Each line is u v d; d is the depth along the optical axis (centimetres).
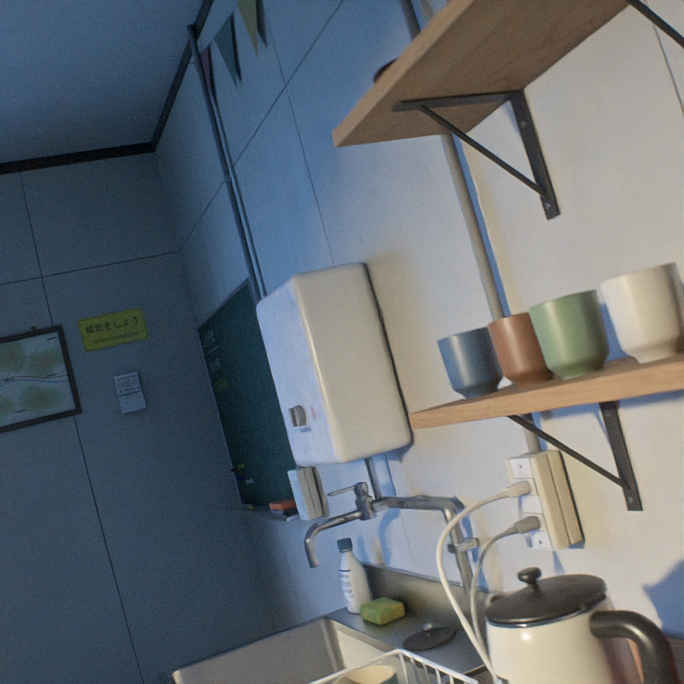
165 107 251.1
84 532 250.9
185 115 234.1
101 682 244.6
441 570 94.7
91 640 245.8
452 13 70.8
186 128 236.0
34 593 242.2
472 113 99.6
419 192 122.7
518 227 102.1
